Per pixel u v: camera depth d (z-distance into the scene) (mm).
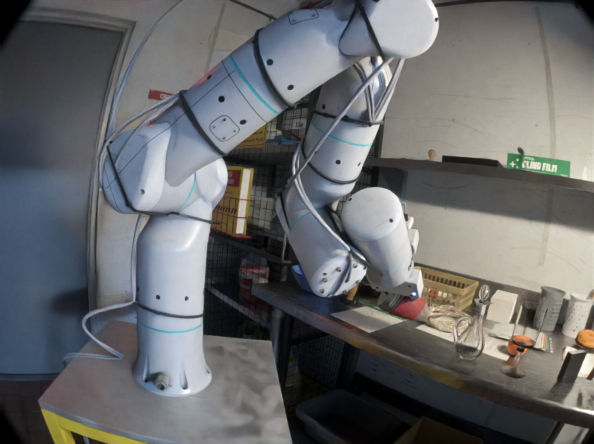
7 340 1116
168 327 469
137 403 416
